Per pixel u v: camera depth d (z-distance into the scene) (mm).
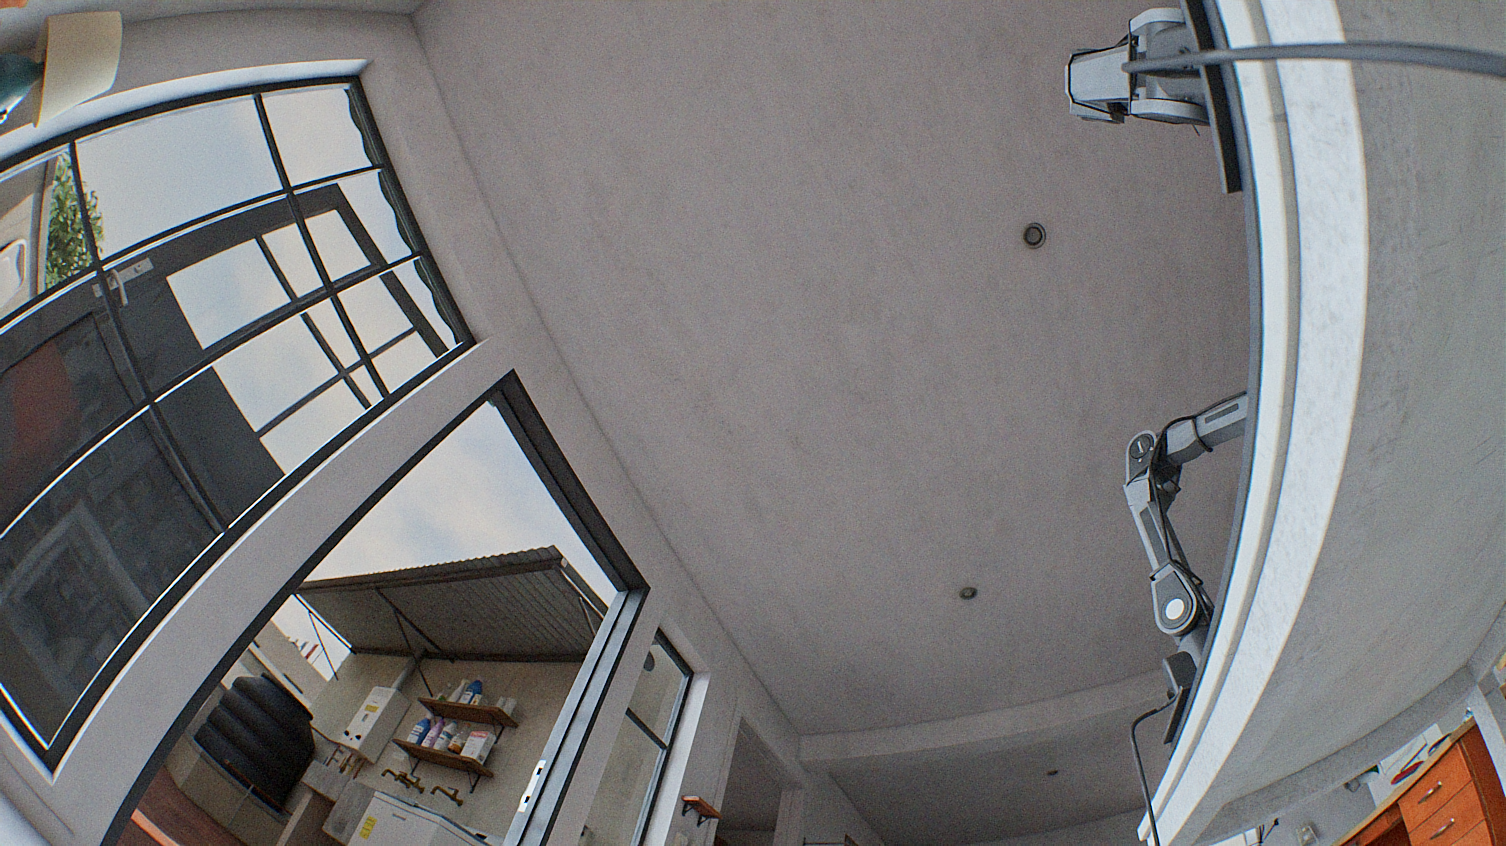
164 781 1251
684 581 2609
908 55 1462
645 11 1479
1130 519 2164
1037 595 2448
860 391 2054
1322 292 167
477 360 1696
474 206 1804
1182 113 279
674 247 1880
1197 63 138
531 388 1937
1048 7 1298
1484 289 139
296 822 1599
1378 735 375
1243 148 196
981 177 1617
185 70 640
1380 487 174
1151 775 3422
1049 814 3860
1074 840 3867
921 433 2103
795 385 2079
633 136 1700
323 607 3637
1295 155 155
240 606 746
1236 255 1545
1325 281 163
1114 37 1296
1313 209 156
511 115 1694
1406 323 135
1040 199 1615
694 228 1838
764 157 1689
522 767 2417
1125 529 2193
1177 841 429
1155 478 725
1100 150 1494
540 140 1734
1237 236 1511
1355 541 191
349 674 3677
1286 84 140
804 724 3268
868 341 1954
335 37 1152
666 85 1603
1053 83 1421
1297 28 115
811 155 1667
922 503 2264
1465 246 136
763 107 1608
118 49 328
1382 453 165
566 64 1589
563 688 2913
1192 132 1383
